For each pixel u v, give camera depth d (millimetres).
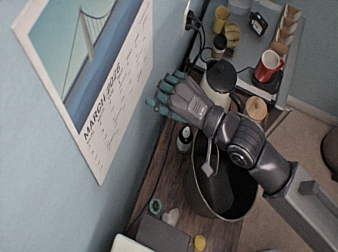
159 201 1041
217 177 1031
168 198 1084
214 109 624
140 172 1248
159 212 1064
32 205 372
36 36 266
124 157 817
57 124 363
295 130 2203
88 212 638
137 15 513
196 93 633
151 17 605
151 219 818
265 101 1207
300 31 1433
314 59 1863
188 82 635
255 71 1280
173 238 807
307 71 1959
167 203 1077
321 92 2050
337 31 1660
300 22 1451
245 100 1254
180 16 972
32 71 281
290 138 2177
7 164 292
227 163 1031
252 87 1302
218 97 1028
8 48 242
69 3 300
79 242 649
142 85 708
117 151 712
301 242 1936
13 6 233
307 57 1873
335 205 625
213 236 1055
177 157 1140
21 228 366
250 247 1893
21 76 268
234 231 1068
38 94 303
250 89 1297
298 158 2130
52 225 460
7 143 281
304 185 592
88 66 386
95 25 369
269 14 1447
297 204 595
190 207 1081
